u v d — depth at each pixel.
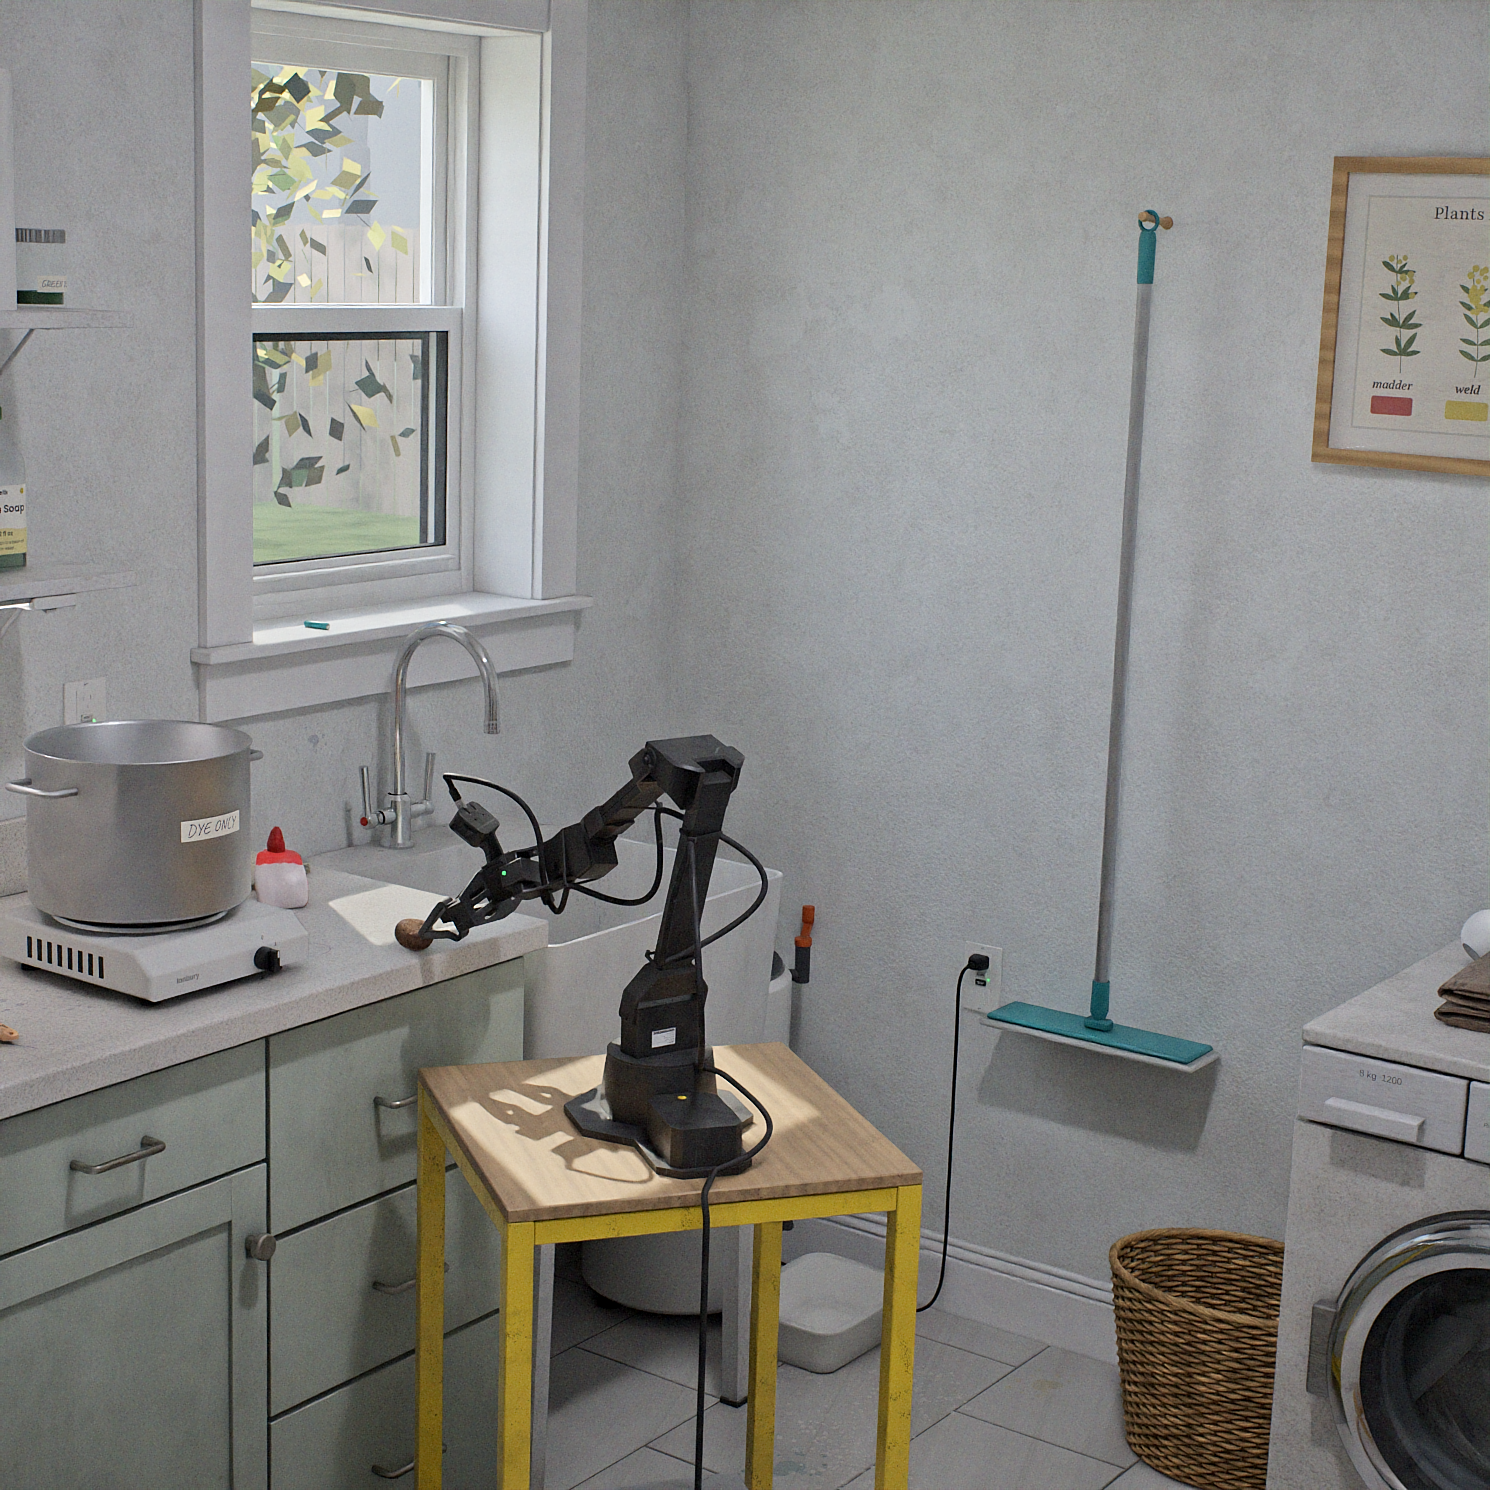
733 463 4.362
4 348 3.239
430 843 3.905
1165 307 3.849
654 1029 2.874
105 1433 2.832
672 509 4.440
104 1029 2.794
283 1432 3.062
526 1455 2.688
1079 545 3.991
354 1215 3.113
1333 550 3.744
